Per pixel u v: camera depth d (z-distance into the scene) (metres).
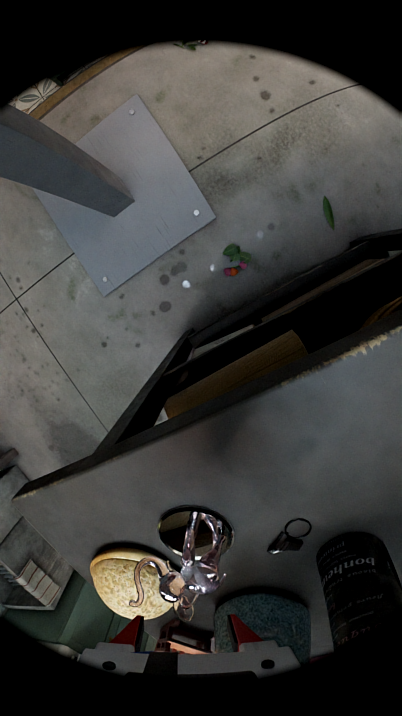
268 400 0.211
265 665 0.097
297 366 0.216
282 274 0.997
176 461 0.240
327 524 0.244
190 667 0.100
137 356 1.169
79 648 1.098
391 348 0.187
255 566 0.274
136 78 0.830
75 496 0.271
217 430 0.225
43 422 1.346
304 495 0.236
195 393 0.547
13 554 1.209
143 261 1.029
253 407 0.215
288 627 0.245
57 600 1.267
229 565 0.277
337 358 0.196
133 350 1.162
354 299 0.512
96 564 0.279
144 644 1.442
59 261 1.078
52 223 1.032
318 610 0.292
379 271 0.490
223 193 0.933
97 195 0.766
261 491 0.240
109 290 1.080
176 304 1.078
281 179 0.896
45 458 1.423
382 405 0.202
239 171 0.904
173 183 0.930
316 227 0.932
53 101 0.875
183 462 0.240
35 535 1.366
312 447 0.220
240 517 0.253
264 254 0.982
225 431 0.225
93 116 0.889
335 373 0.198
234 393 0.234
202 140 0.884
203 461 0.237
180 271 1.037
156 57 0.795
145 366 1.179
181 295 1.065
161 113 0.867
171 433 0.233
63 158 0.530
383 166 0.835
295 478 0.231
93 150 0.919
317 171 0.872
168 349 1.142
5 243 1.078
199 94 0.833
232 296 1.043
